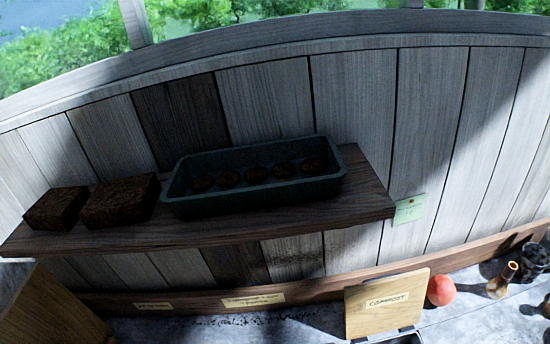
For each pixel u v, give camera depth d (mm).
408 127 432
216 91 377
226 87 374
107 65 364
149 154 422
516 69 376
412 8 354
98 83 377
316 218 303
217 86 384
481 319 516
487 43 350
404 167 478
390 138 441
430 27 369
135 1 323
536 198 582
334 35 374
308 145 393
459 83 390
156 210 353
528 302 509
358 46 352
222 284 641
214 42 367
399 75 380
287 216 312
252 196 310
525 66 373
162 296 609
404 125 429
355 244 589
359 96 396
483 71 378
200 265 592
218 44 369
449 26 368
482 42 349
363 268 648
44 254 309
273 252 580
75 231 331
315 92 388
